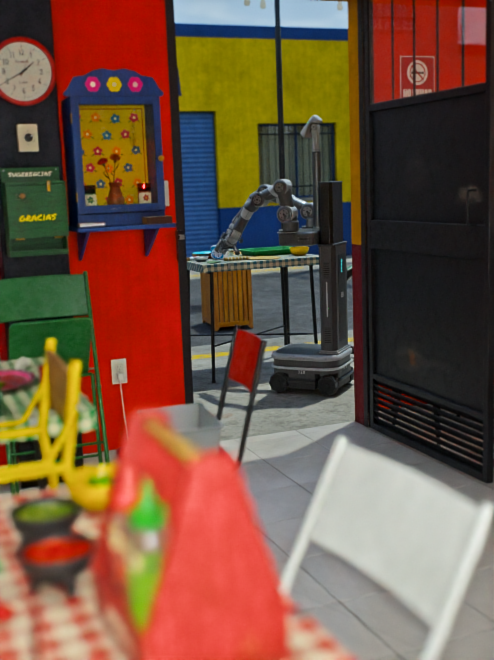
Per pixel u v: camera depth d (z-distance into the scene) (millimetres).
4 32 3591
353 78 4421
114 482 1136
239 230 5370
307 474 3930
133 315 4073
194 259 5854
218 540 958
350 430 4590
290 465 4063
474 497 3574
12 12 3591
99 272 3986
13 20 3597
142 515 1023
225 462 948
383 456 4143
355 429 4605
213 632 971
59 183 3617
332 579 2889
